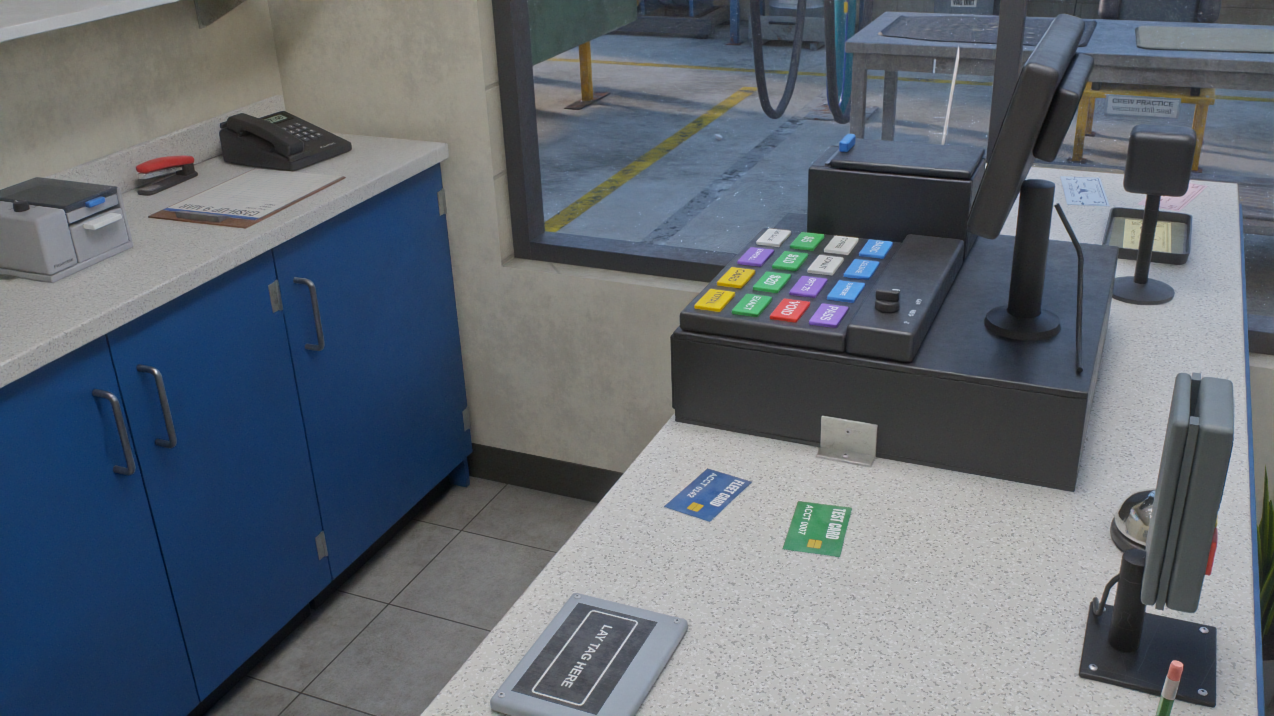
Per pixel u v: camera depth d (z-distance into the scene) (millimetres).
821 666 966
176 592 2096
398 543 2820
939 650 978
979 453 1207
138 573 2006
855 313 1242
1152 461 1230
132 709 2039
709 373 1299
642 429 2803
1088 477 1207
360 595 2642
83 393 1845
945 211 1431
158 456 2010
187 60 2534
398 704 2321
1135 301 1588
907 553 1101
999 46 2220
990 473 1211
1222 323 1526
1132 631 950
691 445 1295
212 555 2168
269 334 2225
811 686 945
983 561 1086
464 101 2627
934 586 1055
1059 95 1086
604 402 2815
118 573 1965
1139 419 1310
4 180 2171
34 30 1888
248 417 2204
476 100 2613
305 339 2324
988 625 1004
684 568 1093
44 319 1812
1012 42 2208
